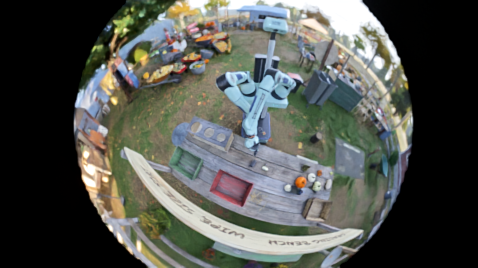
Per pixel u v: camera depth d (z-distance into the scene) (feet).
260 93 1.945
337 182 4.488
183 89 8.629
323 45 5.046
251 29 23.024
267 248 0.615
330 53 5.206
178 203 1.035
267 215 2.197
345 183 4.287
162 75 7.126
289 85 2.725
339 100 7.404
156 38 21.482
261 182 2.726
